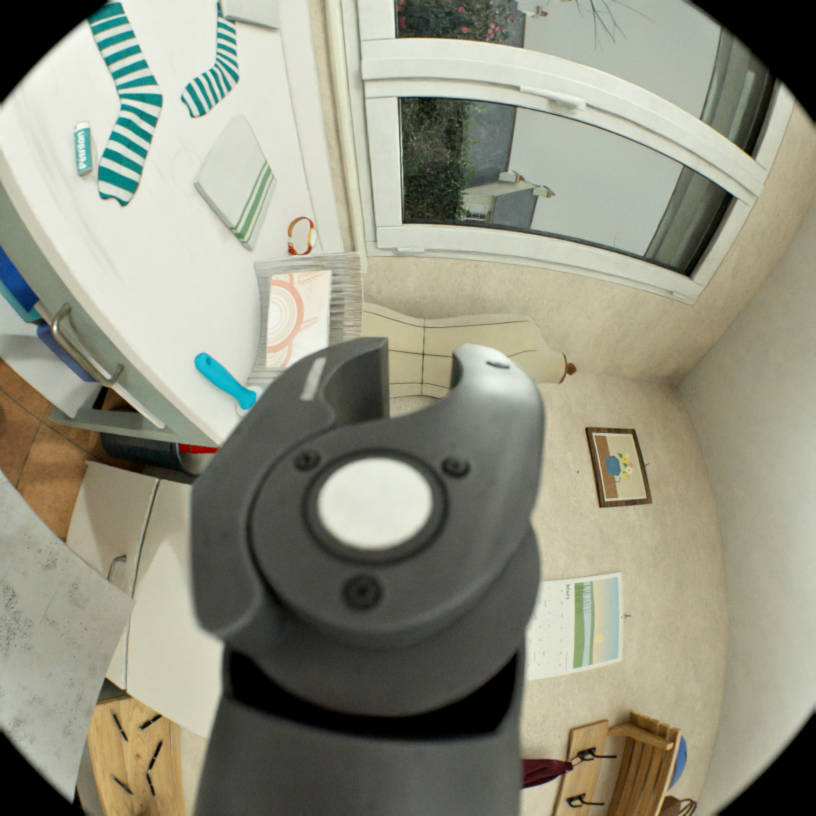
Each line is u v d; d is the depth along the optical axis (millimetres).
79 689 94
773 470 506
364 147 502
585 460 921
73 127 66
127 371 284
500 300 867
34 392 471
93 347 240
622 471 883
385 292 882
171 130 172
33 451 469
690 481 840
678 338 845
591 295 787
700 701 394
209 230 301
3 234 79
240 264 390
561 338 969
